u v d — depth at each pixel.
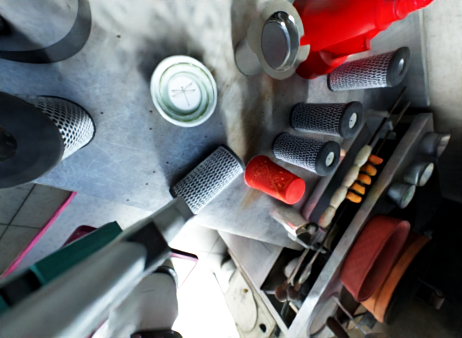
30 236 0.867
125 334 0.335
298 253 0.744
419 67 0.435
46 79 0.191
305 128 0.358
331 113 0.297
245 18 0.274
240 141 0.338
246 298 1.230
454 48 0.385
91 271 0.052
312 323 0.544
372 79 0.334
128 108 0.233
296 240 0.513
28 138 0.112
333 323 0.554
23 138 0.111
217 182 0.269
